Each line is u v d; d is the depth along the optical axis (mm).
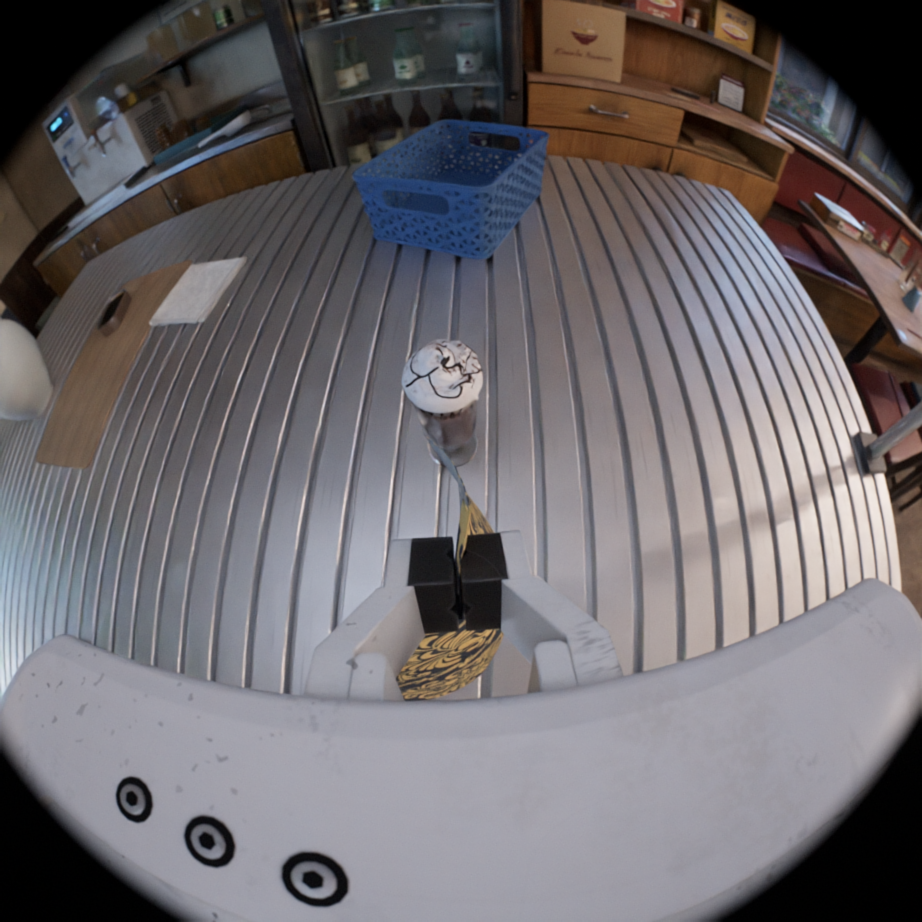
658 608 281
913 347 455
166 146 850
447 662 142
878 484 286
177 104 822
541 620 66
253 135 727
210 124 942
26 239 995
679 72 707
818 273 964
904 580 751
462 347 249
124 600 311
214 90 827
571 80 661
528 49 783
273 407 396
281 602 308
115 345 494
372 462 358
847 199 800
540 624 67
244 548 331
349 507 354
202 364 447
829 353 380
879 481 288
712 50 542
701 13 394
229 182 861
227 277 508
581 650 57
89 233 859
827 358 374
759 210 877
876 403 666
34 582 319
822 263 976
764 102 575
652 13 439
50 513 367
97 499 369
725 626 264
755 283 440
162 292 536
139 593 321
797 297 428
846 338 1229
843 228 655
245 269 522
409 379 252
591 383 377
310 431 378
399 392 389
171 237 651
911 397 664
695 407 356
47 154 650
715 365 377
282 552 328
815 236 996
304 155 837
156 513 353
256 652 289
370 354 414
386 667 58
